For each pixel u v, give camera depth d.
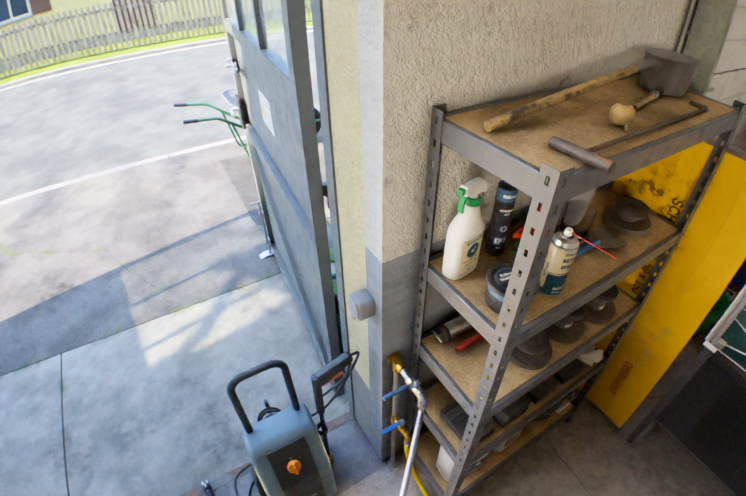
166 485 1.655
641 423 1.727
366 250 1.073
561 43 0.916
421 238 1.019
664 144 0.753
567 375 1.510
